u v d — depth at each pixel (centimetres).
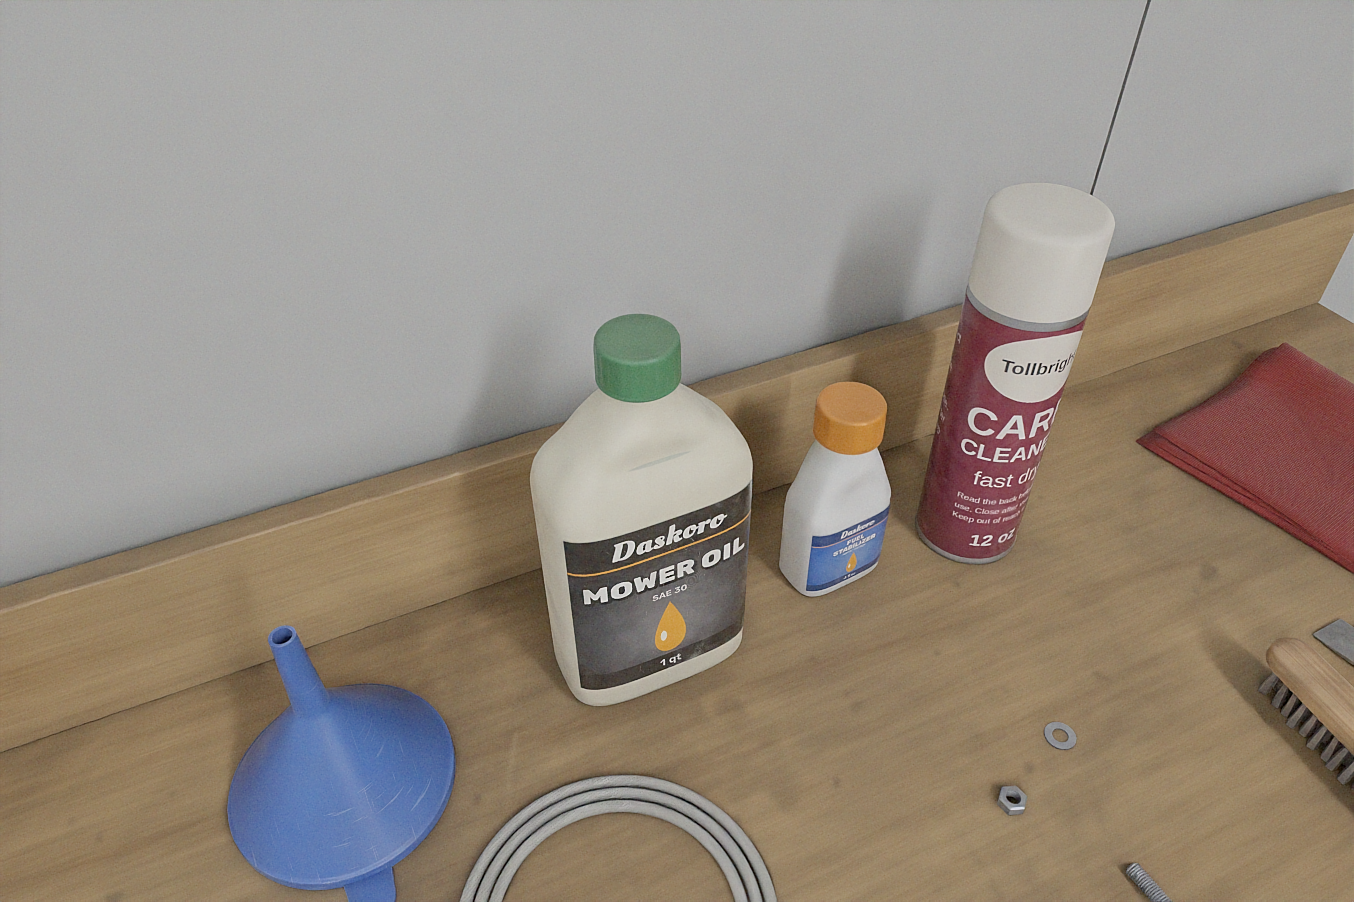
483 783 52.4
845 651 58.7
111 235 42.8
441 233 49.4
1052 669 57.7
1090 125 64.6
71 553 51.4
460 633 59.8
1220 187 74.6
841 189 58.8
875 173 59.2
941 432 59.8
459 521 58.0
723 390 61.2
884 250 63.4
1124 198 70.5
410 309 51.2
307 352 50.2
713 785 52.3
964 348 55.2
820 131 55.6
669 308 58.7
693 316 59.9
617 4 46.2
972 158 61.8
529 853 49.3
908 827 50.5
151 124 40.8
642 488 45.9
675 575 50.4
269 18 40.3
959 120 59.5
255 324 48.1
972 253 67.2
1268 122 72.3
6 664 50.5
